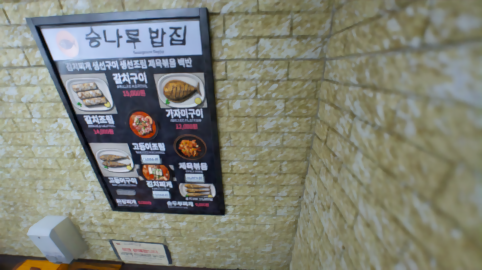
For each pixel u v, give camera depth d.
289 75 0.577
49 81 0.615
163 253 1.029
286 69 0.569
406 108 0.256
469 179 0.178
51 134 0.712
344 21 0.429
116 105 0.633
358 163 0.375
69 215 0.930
